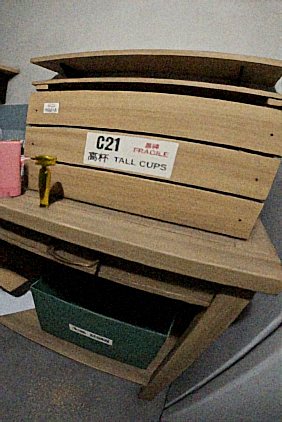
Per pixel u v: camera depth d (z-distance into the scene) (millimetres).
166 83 275
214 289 293
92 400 545
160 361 605
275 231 417
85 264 313
